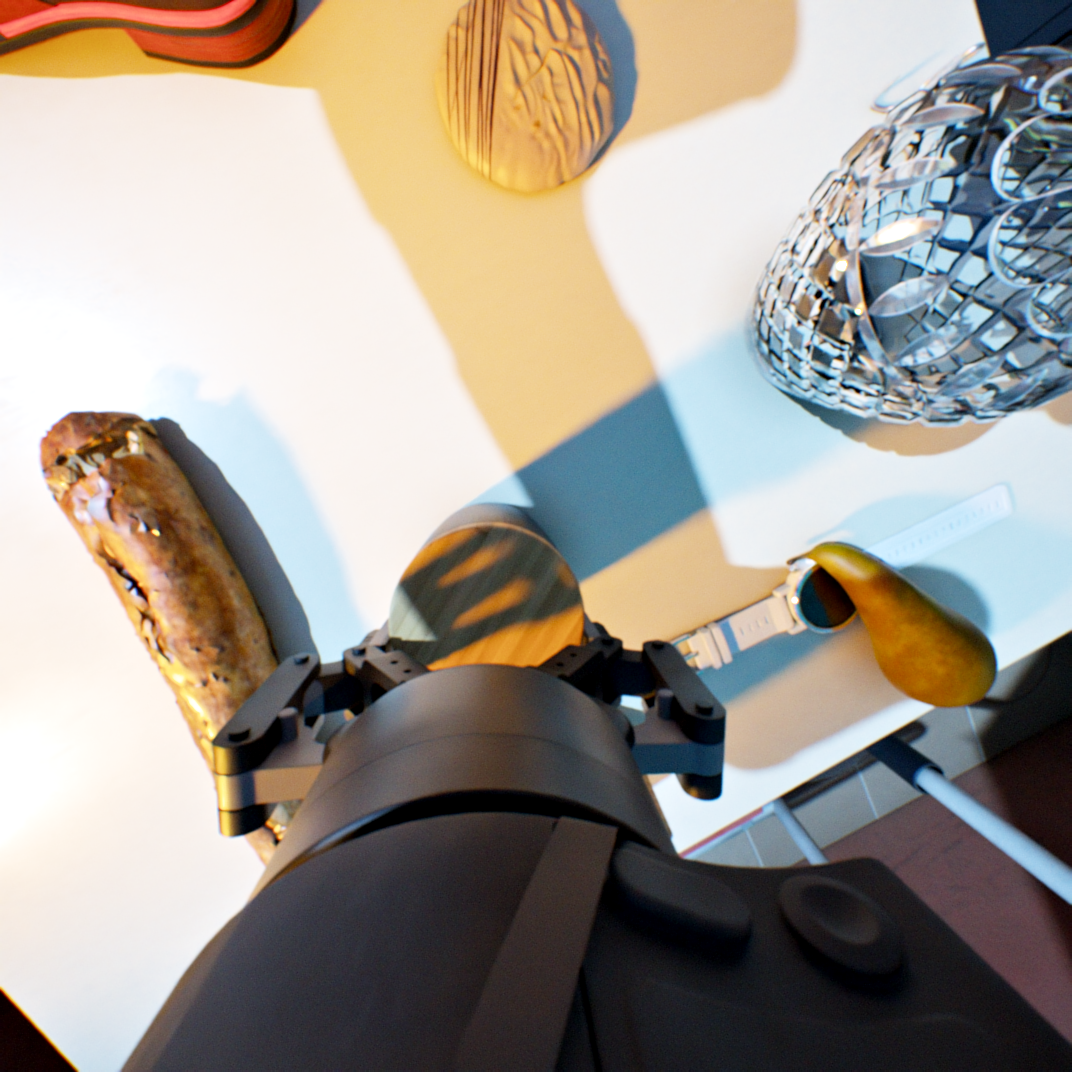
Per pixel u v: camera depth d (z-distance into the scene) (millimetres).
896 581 280
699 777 134
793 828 672
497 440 284
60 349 252
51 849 287
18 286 246
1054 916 953
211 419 265
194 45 228
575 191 270
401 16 249
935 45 283
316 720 167
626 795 77
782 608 314
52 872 289
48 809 284
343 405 272
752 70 273
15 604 266
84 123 239
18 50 232
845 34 276
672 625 314
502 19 240
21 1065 660
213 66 240
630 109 268
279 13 232
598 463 293
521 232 270
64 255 246
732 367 295
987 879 1052
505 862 50
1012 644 347
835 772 1132
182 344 258
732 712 328
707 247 283
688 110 272
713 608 316
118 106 240
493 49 241
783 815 691
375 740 84
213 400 264
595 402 288
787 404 302
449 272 269
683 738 135
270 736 128
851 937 51
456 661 196
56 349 251
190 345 258
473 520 207
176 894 300
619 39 262
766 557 315
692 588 312
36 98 236
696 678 156
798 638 326
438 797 64
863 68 280
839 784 1238
